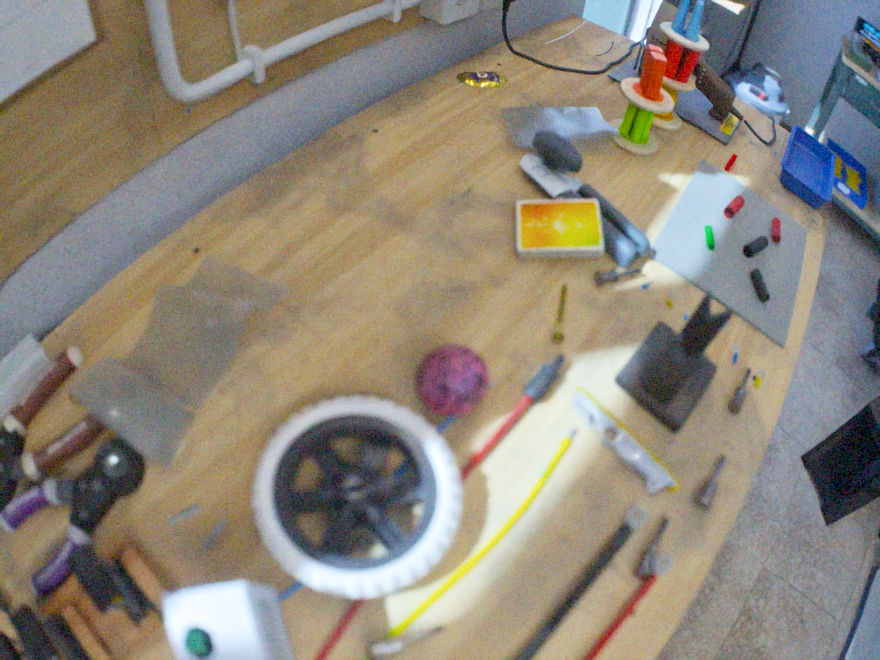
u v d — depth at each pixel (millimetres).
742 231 604
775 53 2195
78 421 415
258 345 476
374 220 572
